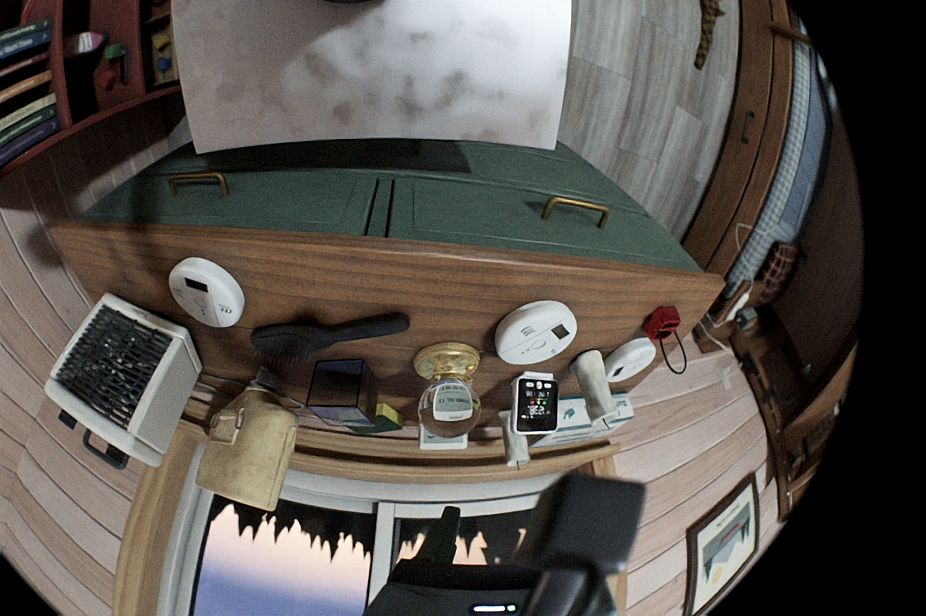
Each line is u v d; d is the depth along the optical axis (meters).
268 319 0.369
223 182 0.390
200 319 0.346
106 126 0.677
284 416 0.356
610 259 0.322
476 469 0.476
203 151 0.350
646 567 0.189
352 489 0.522
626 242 0.358
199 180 0.453
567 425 0.418
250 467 0.283
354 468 0.479
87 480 0.317
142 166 0.925
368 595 0.335
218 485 0.266
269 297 0.341
